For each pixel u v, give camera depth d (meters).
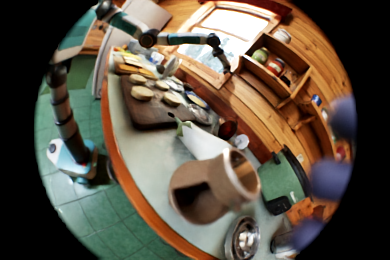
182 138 0.198
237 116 0.556
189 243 0.065
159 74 0.547
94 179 0.430
